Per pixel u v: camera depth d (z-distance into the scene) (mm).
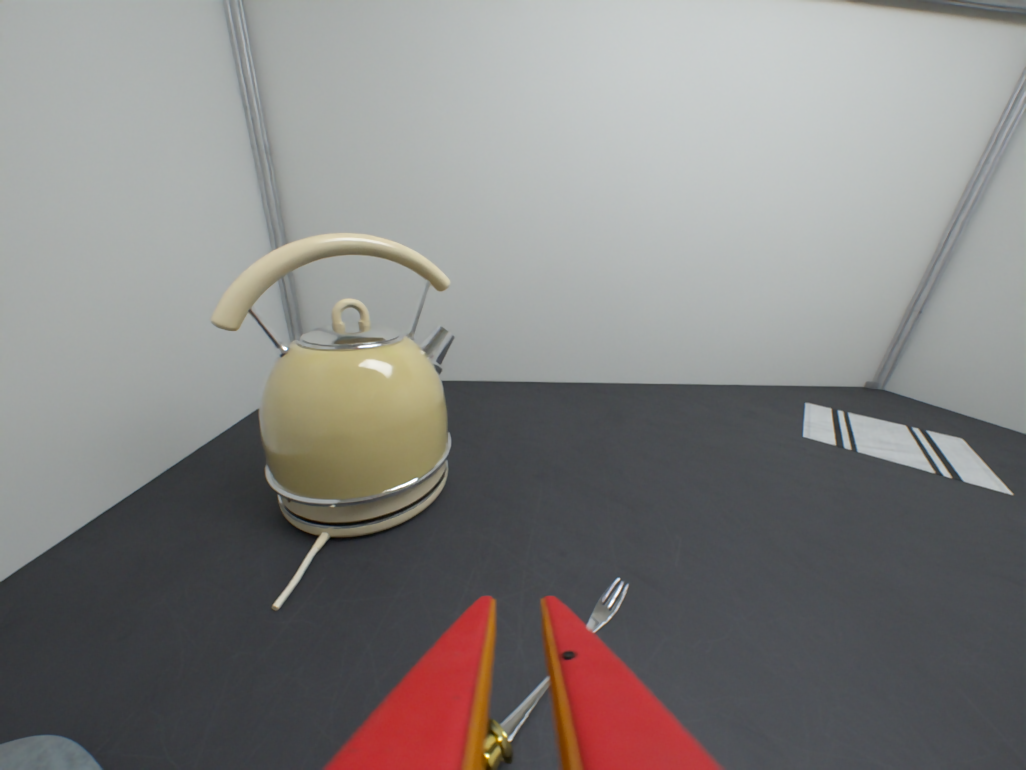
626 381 809
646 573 307
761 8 566
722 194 670
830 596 294
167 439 418
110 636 238
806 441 568
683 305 749
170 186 418
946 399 741
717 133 630
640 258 704
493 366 768
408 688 77
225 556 304
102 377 344
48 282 300
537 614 267
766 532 363
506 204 647
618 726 65
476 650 93
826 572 317
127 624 246
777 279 744
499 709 209
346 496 304
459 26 545
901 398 797
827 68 605
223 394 510
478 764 69
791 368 831
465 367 764
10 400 276
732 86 604
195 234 456
